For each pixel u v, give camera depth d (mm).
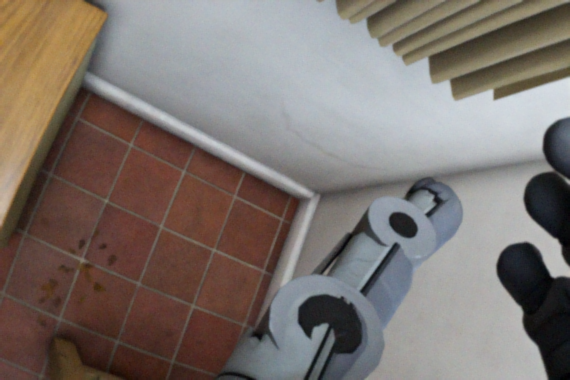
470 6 391
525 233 756
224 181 1341
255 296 1363
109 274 1169
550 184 124
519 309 704
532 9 356
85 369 940
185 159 1291
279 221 1415
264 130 1097
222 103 1032
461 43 466
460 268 847
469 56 457
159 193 1249
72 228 1132
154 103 1162
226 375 79
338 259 110
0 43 670
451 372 760
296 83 847
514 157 815
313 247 1308
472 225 866
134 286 1198
